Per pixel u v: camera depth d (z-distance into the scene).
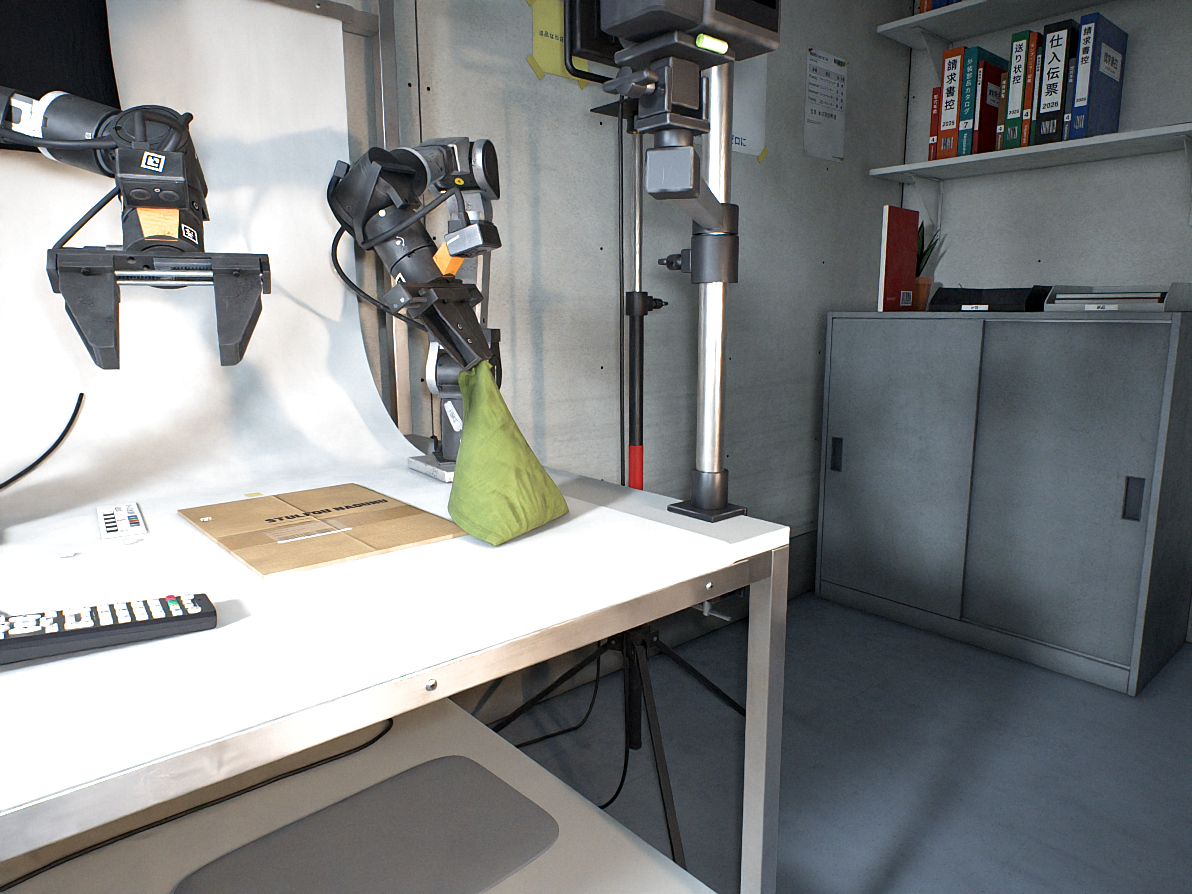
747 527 0.835
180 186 0.556
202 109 1.164
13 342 1.042
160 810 1.151
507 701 1.787
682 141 0.535
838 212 2.413
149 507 0.919
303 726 0.493
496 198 1.080
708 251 0.825
